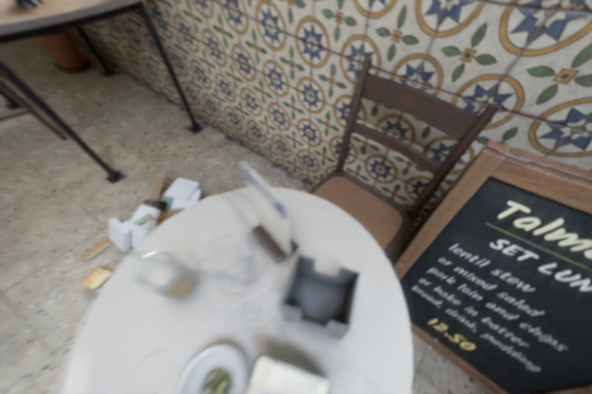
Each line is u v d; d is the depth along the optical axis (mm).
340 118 1120
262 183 418
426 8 717
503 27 660
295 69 1101
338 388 444
